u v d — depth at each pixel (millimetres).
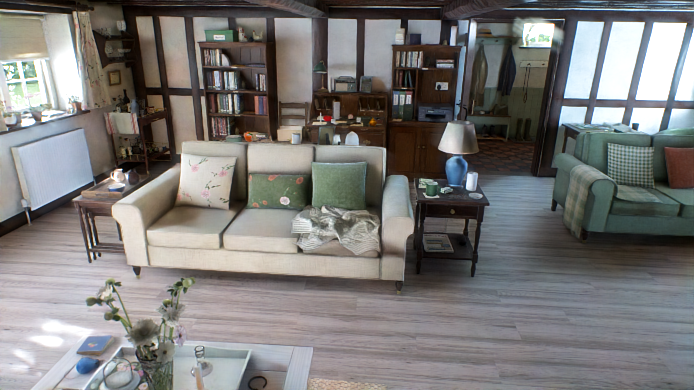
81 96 4871
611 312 2943
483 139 7896
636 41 5160
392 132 5300
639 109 5415
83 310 2882
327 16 5214
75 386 1613
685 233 3771
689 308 3000
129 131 5215
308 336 2665
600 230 3820
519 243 3914
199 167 3417
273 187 3393
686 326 2811
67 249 3686
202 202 3389
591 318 2877
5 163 3912
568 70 5329
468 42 4386
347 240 2935
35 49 4539
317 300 3029
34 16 4459
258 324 2769
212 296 3057
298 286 3194
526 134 7841
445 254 3350
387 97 5631
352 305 2978
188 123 5980
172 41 5625
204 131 6000
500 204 4825
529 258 3650
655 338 2693
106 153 5339
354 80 5407
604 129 5171
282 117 5742
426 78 5485
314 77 5620
